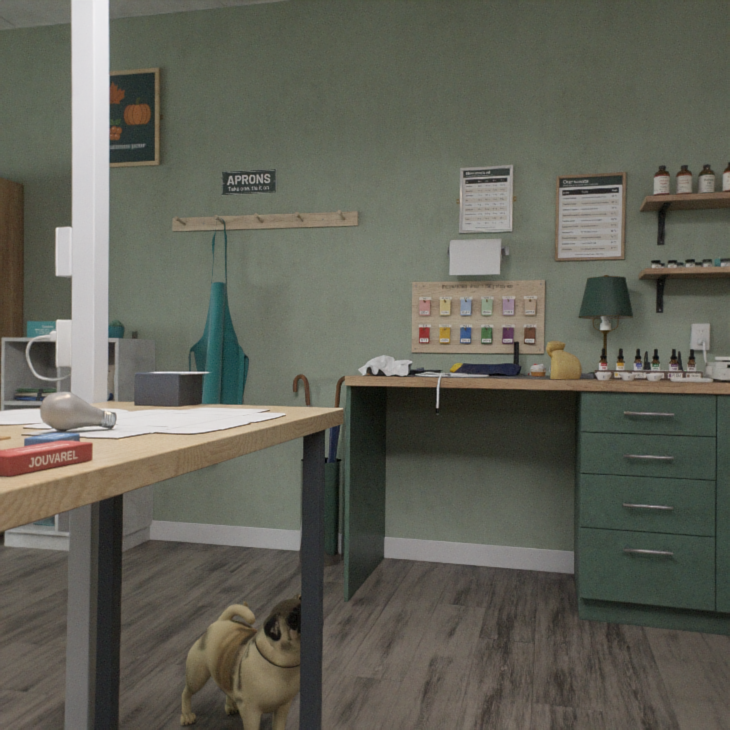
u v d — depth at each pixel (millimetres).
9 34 4107
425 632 2626
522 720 2010
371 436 3290
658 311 3277
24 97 4087
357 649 2471
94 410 1087
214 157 3810
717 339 3225
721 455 2601
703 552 2617
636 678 2287
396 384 2865
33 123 4074
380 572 3340
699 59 3242
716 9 3226
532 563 3406
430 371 3244
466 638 2577
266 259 3742
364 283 3615
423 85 3540
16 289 4038
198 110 3831
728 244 3214
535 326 3396
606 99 3336
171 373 1646
